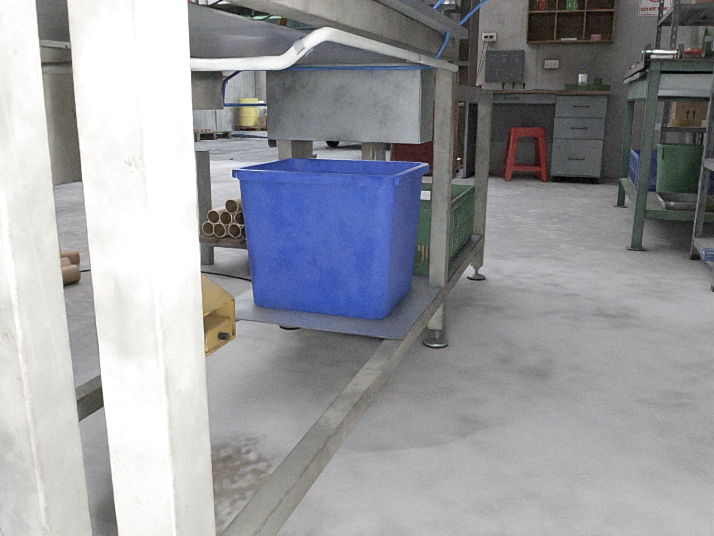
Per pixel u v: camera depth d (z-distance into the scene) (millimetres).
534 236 3276
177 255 338
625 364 1675
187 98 334
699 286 2399
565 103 5305
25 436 411
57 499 434
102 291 336
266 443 1278
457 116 5646
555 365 1668
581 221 3704
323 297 1491
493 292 2306
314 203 1430
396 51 1043
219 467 1190
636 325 1971
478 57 5984
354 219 1410
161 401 340
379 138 1544
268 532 779
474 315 2056
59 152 1049
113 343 341
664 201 2938
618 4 5510
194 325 360
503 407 1436
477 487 1135
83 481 457
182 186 337
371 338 1851
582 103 5263
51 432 424
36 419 410
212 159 7393
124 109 306
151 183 313
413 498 1103
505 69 5913
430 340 1797
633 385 1550
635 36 5525
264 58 779
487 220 3707
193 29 804
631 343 1823
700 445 1274
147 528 365
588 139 5790
